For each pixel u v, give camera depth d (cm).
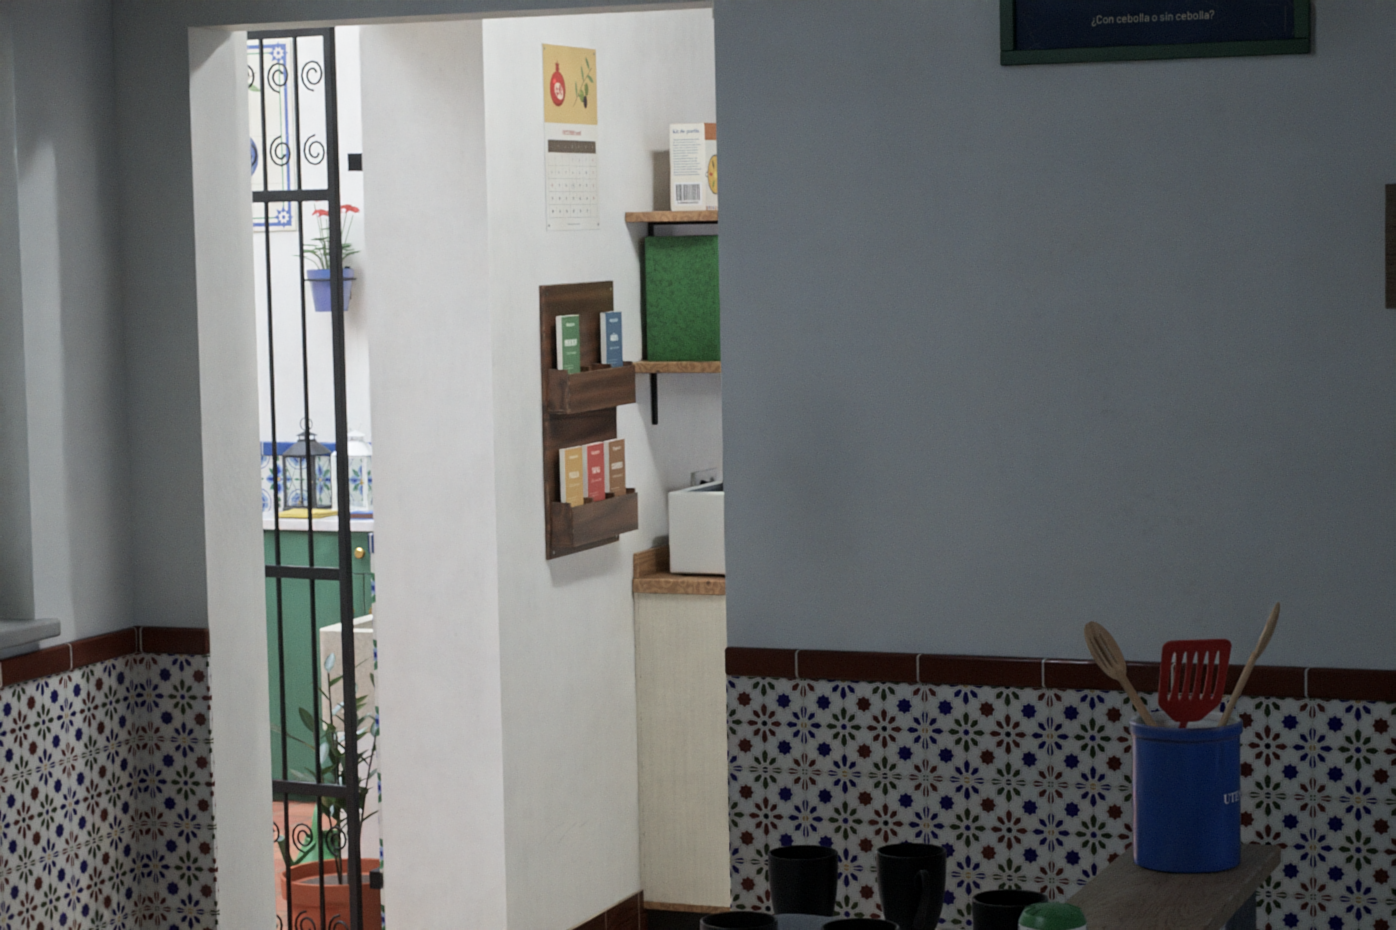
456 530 657.4
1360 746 442.3
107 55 509.4
